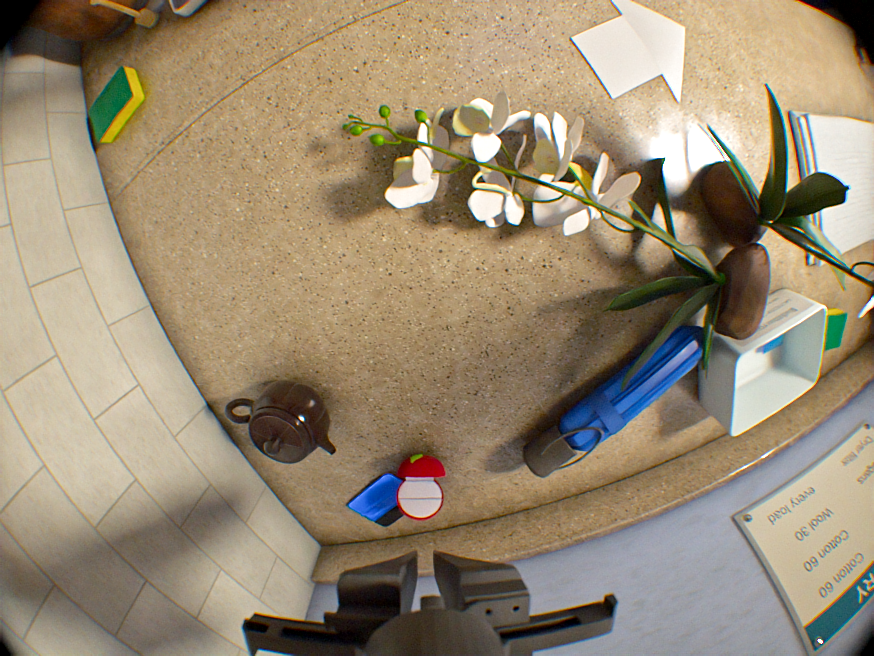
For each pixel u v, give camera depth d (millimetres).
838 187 106
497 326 329
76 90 195
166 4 179
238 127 255
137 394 285
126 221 291
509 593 119
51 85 149
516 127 253
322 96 246
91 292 248
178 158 265
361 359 350
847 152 175
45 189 182
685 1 170
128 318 295
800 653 99
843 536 155
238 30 211
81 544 160
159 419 306
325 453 407
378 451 400
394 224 293
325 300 325
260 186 280
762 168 236
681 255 239
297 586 405
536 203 251
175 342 353
